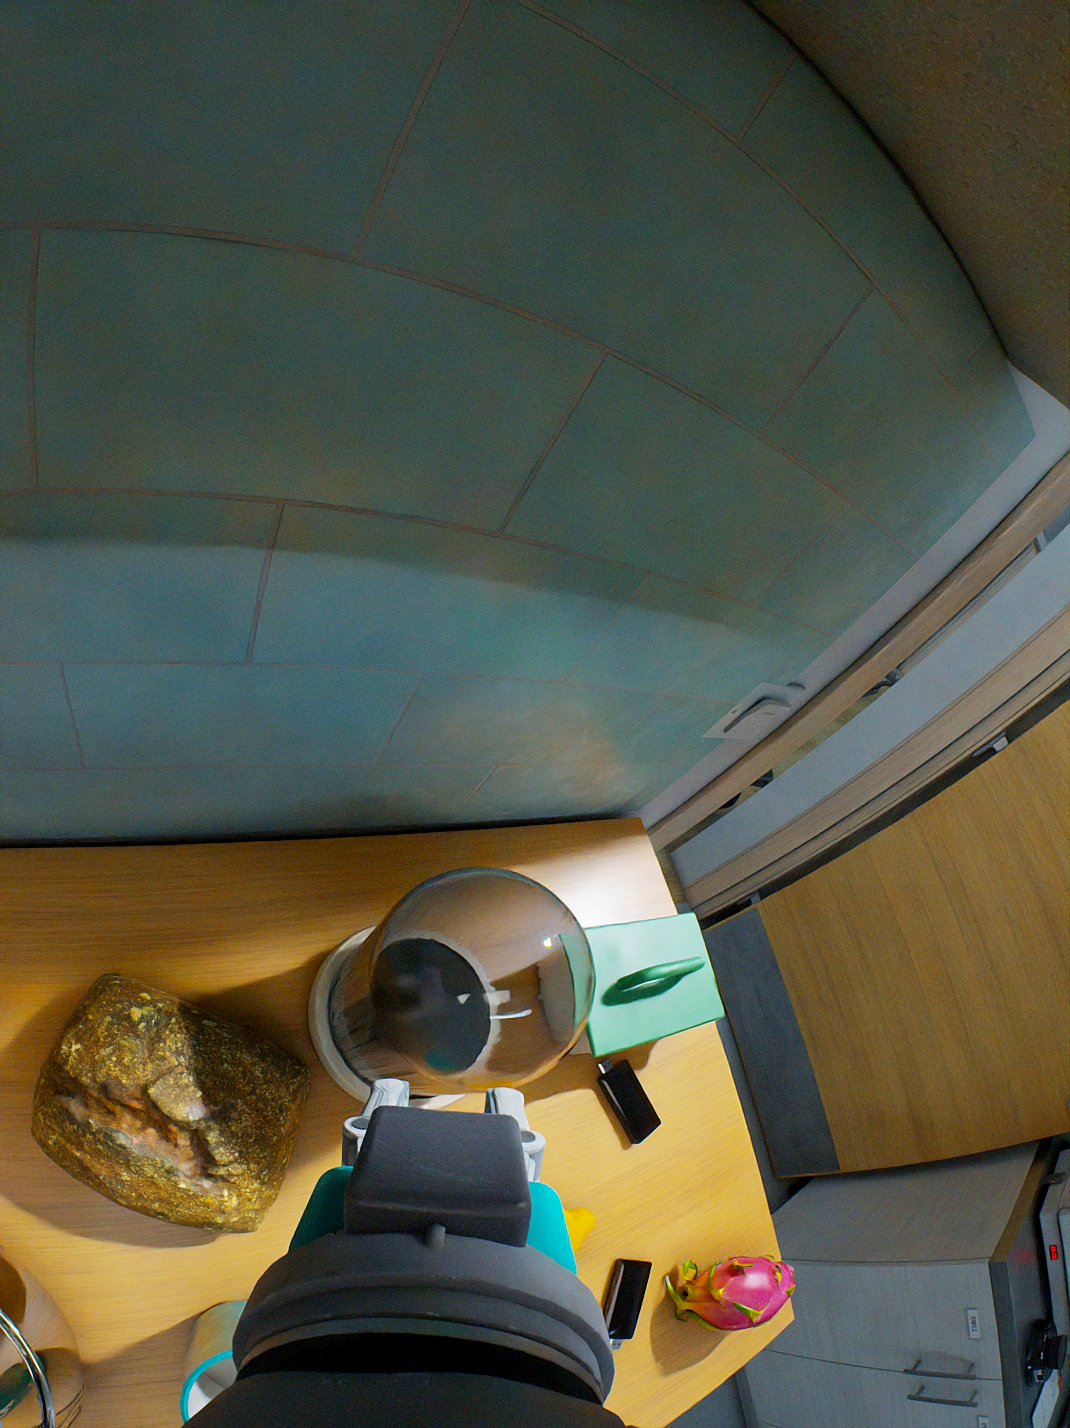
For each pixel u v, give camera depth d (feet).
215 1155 0.808
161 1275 0.804
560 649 1.107
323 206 0.360
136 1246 0.820
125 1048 0.854
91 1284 0.727
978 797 3.130
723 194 0.374
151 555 0.680
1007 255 0.293
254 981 1.265
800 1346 2.478
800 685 1.539
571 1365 0.176
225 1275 0.857
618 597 1.004
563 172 0.358
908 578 1.159
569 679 1.207
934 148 0.220
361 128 0.294
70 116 0.199
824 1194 3.704
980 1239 1.802
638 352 0.572
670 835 2.437
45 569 0.630
